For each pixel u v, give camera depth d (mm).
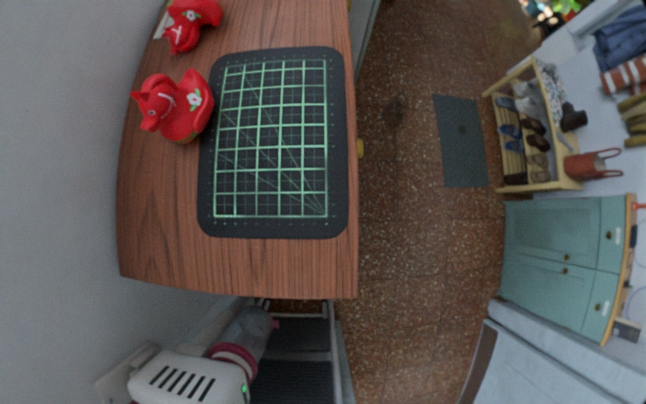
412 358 1069
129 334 241
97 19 134
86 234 192
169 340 344
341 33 245
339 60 241
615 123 329
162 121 184
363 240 1087
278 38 245
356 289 236
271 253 237
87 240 193
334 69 240
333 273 236
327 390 490
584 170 473
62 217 152
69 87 135
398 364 1068
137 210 238
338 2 247
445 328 1073
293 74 240
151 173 240
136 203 239
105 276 219
